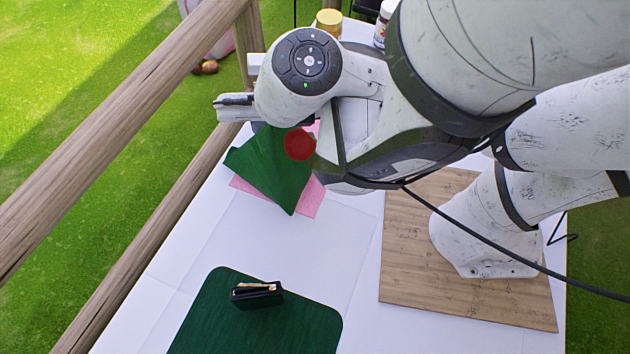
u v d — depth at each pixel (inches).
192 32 34.77
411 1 7.46
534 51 5.45
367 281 24.31
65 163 26.25
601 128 11.06
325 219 26.66
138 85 30.62
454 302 23.43
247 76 52.35
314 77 12.60
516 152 13.77
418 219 26.56
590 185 15.02
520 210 17.71
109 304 37.20
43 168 25.80
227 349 21.61
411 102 8.16
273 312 22.87
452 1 6.05
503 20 5.37
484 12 5.55
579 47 5.01
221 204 26.92
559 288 24.67
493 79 6.60
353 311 23.22
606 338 50.37
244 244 25.32
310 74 12.57
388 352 22.01
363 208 27.30
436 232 25.13
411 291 23.68
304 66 12.58
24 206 24.37
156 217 42.14
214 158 48.19
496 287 24.09
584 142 11.68
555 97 12.30
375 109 14.63
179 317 22.53
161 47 33.13
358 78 13.77
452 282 24.13
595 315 52.01
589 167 12.25
